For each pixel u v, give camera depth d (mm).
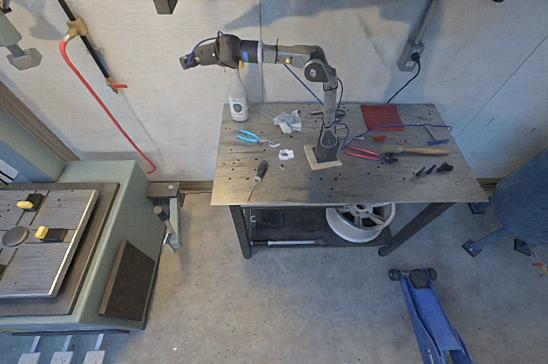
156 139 1476
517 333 1486
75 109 1277
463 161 1067
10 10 752
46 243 990
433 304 1448
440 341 1311
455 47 1062
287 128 1096
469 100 1299
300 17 947
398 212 1911
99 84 1161
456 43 1047
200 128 1412
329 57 1083
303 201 939
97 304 1043
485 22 981
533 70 1164
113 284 1106
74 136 1436
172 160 1644
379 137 1107
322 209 1678
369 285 1613
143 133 1432
